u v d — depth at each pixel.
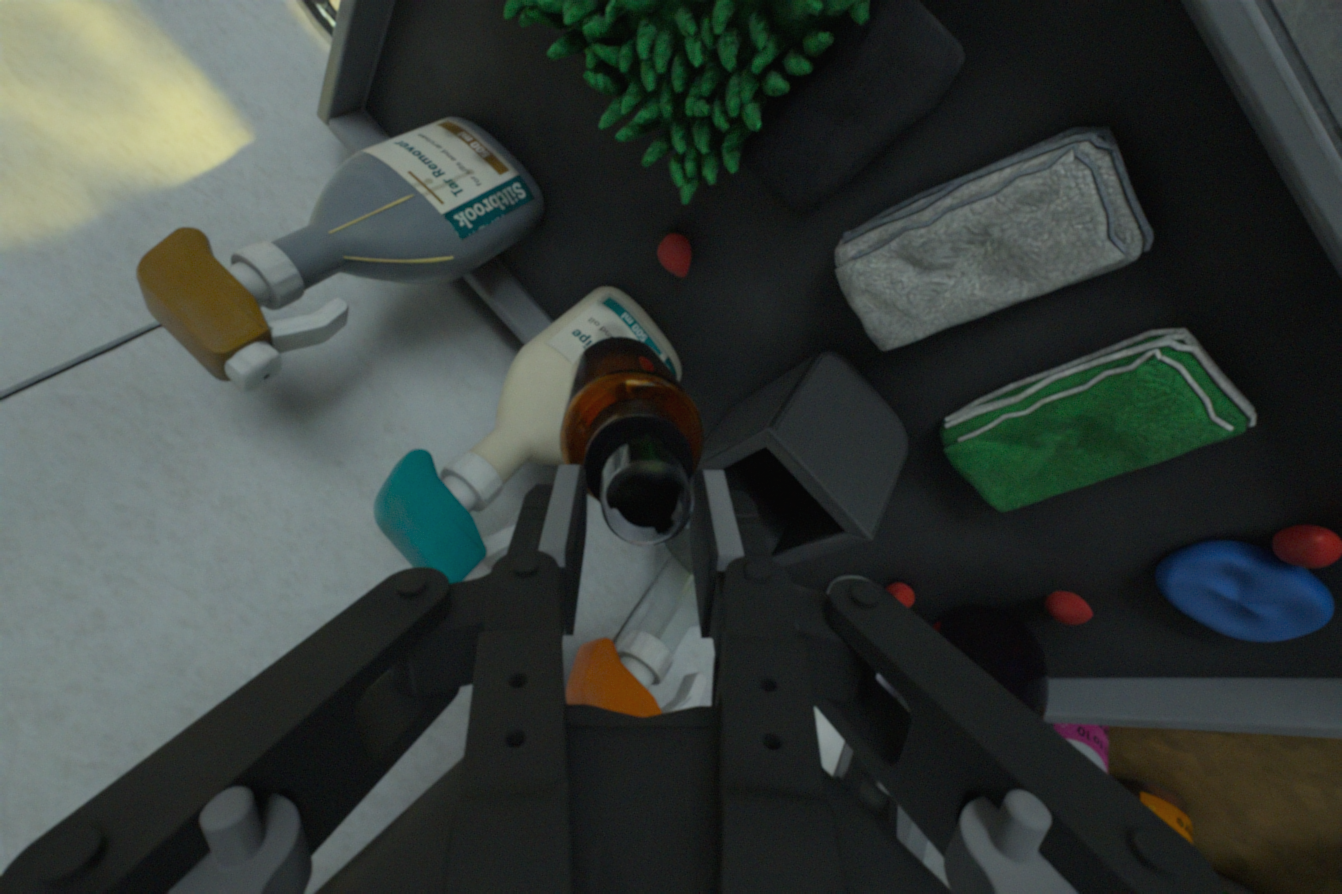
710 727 0.086
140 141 0.438
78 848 0.065
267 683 0.086
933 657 0.098
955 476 0.419
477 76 0.416
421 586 0.104
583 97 0.385
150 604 0.362
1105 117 0.267
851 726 0.109
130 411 0.385
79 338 0.383
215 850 0.071
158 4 0.476
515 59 0.393
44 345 0.372
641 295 0.461
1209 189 0.265
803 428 0.354
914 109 0.283
